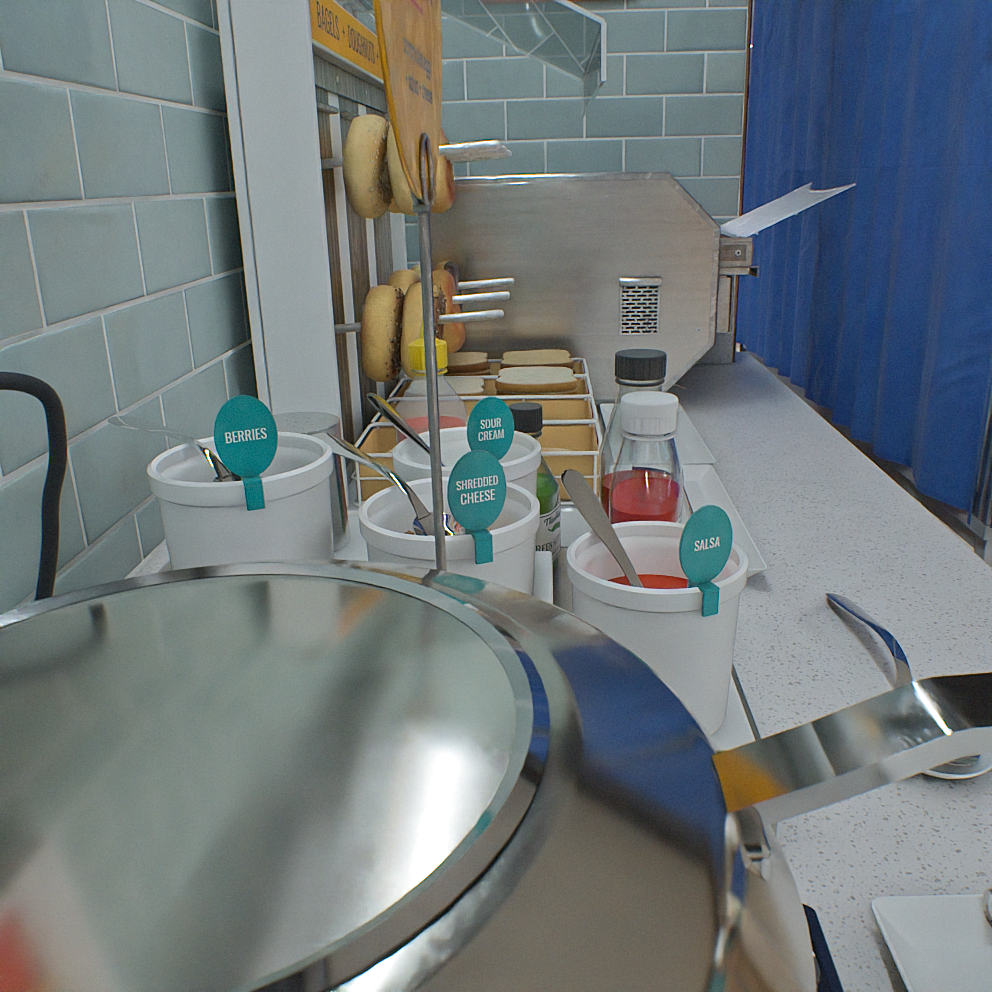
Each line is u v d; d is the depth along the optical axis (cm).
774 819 20.2
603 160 175.4
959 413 130.6
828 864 50.5
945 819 53.6
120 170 66.3
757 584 85.9
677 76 169.3
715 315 142.0
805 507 105.1
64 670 24.1
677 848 18.5
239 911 15.8
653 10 165.7
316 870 16.7
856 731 20.7
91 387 62.2
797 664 71.6
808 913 40.9
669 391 163.2
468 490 47.7
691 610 48.9
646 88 170.4
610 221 137.9
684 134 172.8
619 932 16.2
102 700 22.4
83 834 17.7
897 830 52.9
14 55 52.4
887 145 151.6
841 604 78.0
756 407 150.5
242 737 20.7
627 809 19.1
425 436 68.2
